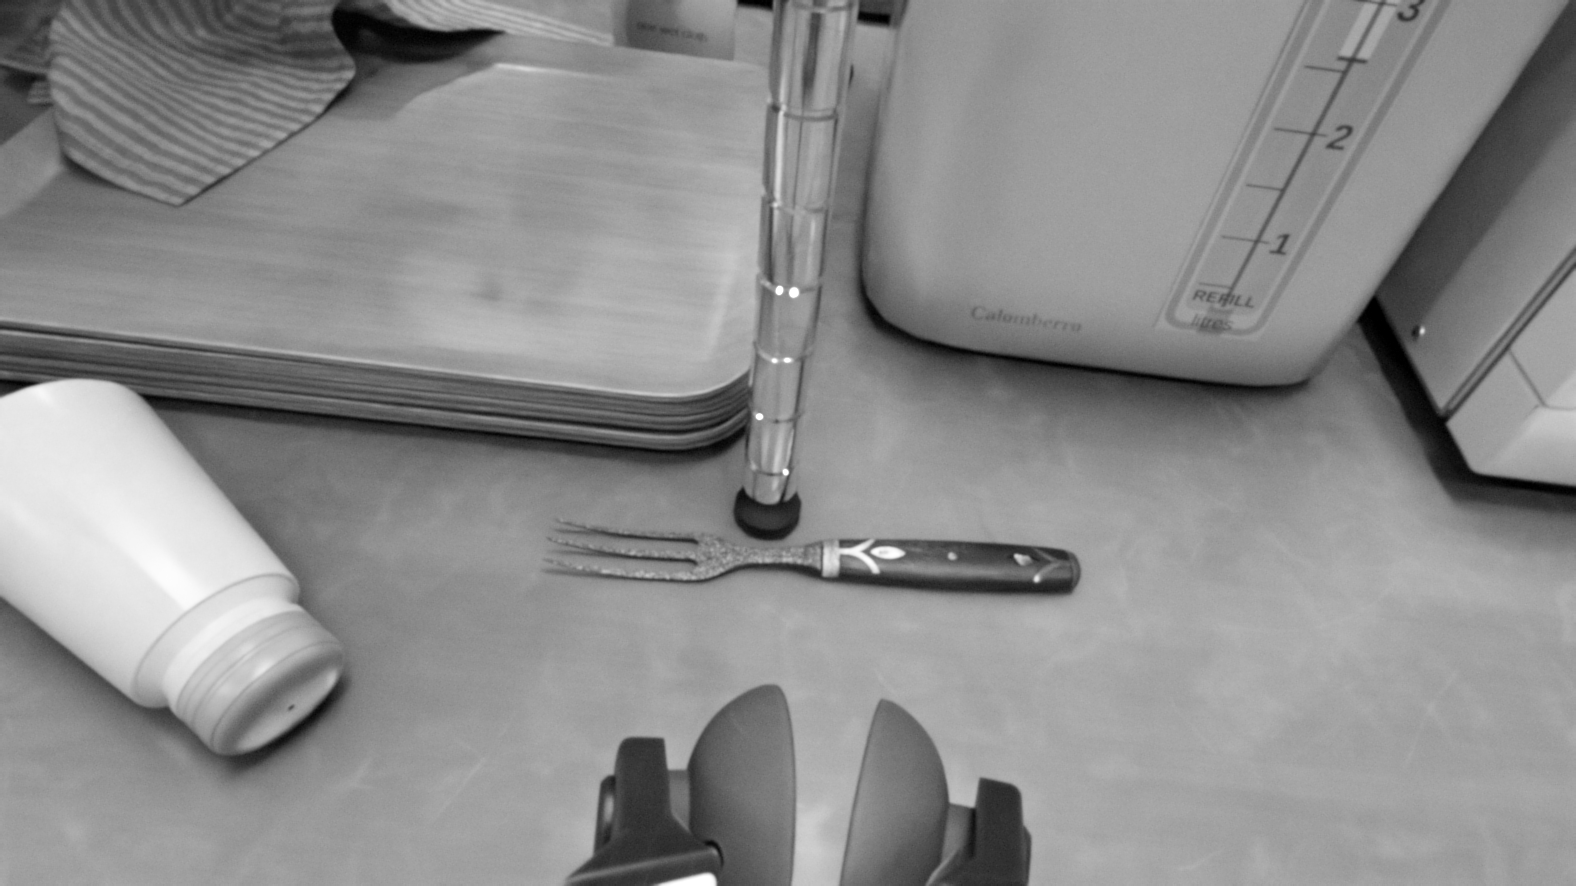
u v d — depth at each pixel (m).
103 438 0.256
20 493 0.242
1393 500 0.380
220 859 0.242
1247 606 0.335
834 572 0.318
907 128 0.351
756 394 0.287
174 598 0.239
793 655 0.301
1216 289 0.370
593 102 0.471
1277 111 0.316
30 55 0.479
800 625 0.309
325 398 0.332
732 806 0.126
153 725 0.263
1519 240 0.360
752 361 0.281
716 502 0.341
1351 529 0.367
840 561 0.318
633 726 0.279
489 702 0.279
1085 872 0.264
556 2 0.610
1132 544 0.349
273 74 0.451
